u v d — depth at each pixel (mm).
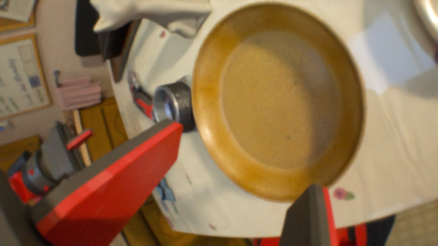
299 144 126
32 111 830
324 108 106
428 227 322
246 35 135
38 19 442
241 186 153
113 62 457
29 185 221
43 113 925
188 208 308
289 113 128
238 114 166
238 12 116
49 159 252
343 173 84
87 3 500
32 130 962
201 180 249
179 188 312
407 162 66
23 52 490
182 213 337
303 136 123
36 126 965
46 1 407
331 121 104
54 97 894
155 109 225
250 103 153
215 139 179
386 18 60
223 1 150
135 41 324
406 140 66
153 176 63
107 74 1059
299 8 82
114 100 1288
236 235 220
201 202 266
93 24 609
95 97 1049
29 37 459
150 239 937
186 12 150
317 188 56
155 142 56
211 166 223
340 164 90
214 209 243
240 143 172
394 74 66
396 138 72
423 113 55
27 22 401
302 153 125
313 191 55
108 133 1154
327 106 104
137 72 341
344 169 83
